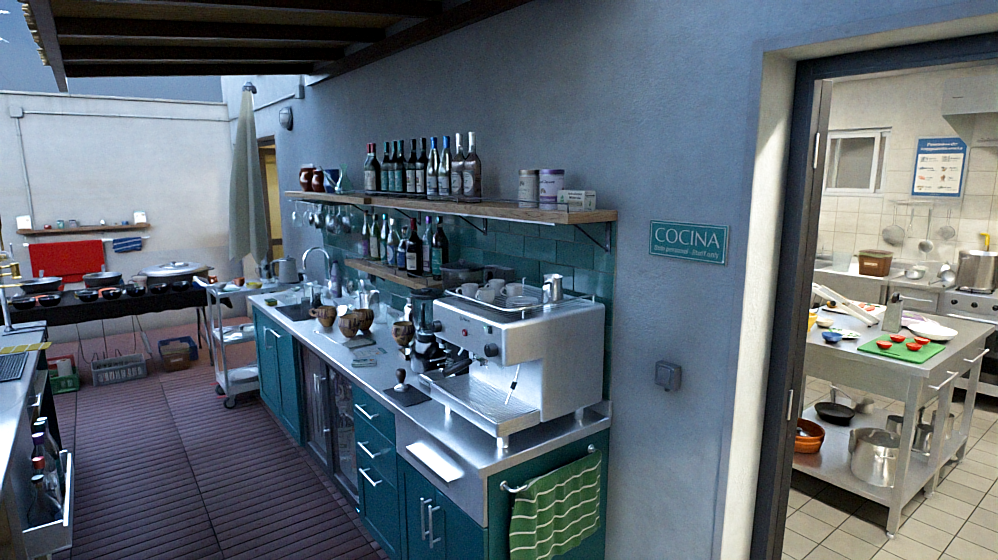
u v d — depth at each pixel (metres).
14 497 1.699
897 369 2.574
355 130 3.591
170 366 4.996
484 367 2.069
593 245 1.989
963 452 3.342
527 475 1.818
